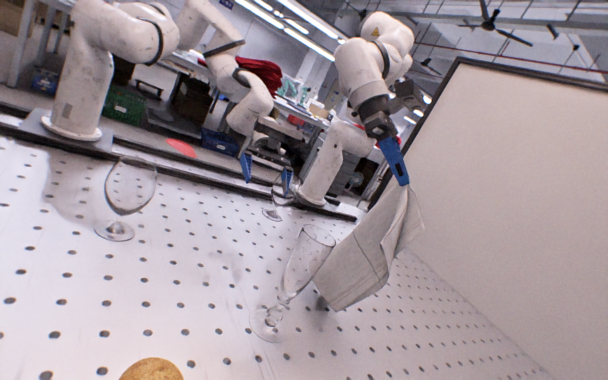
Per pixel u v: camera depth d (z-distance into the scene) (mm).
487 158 1172
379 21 856
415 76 15461
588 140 950
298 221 1040
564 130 1003
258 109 868
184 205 787
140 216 661
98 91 766
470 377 698
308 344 556
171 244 628
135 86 5238
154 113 3807
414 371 626
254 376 449
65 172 677
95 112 788
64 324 390
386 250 561
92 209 609
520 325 975
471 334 890
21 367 330
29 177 607
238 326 518
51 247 485
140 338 420
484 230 1122
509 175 1099
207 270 607
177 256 602
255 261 711
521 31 8061
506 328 1002
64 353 361
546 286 947
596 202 903
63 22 4626
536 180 1032
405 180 594
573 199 945
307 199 1192
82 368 356
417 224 562
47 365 343
